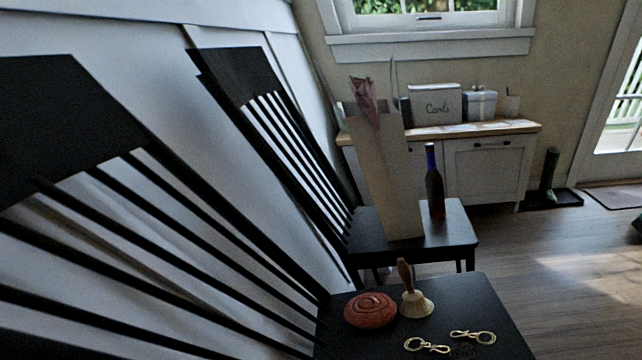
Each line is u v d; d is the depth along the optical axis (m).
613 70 1.426
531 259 1.421
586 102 1.552
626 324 1.088
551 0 1.180
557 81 1.443
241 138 0.580
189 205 0.332
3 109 0.194
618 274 1.312
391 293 0.609
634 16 1.255
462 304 0.577
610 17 1.255
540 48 1.315
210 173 0.467
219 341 0.411
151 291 0.249
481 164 1.440
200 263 0.407
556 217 1.737
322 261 0.885
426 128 1.321
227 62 0.456
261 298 0.533
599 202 1.871
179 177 0.333
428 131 1.277
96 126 0.249
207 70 0.392
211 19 0.545
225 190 0.495
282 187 0.717
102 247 0.287
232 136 0.550
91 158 0.241
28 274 0.230
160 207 0.362
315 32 1.161
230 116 0.435
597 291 1.231
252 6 0.743
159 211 0.286
